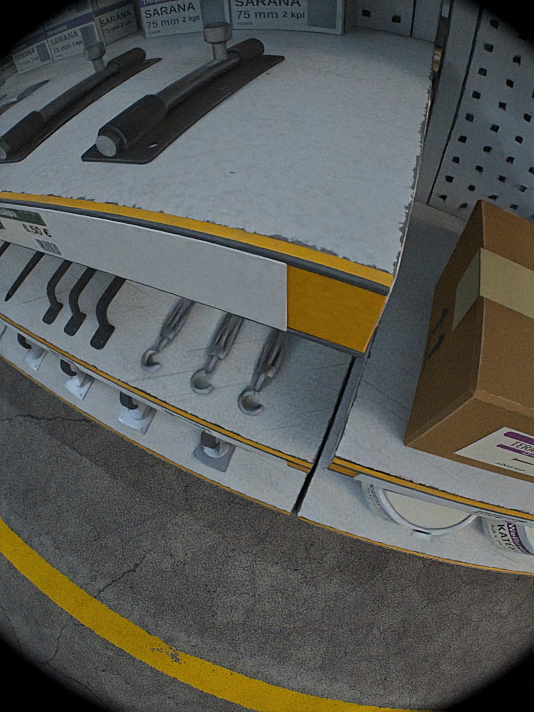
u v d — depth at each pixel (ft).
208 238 0.316
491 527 1.881
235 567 2.420
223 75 0.529
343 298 0.322
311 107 0.452
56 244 0.445
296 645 2.080
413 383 1.079
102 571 2.357
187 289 0.414
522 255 0.735
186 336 1.484
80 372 2.545
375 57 0.615
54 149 0.457
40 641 1.911
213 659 2.015
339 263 0.295
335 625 2.152
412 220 1.413
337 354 1.424
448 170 1.254
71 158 0.429
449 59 0.826
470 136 1.063
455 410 0.665
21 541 2.410
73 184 0.391
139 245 0.367
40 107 0.612
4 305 1.629
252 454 2.372
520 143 0.961
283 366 1.408
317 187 0.353
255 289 0.358
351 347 0.391
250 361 1.423
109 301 1.430
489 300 0.672
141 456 2.851
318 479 2.278
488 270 0.708
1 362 3.315
